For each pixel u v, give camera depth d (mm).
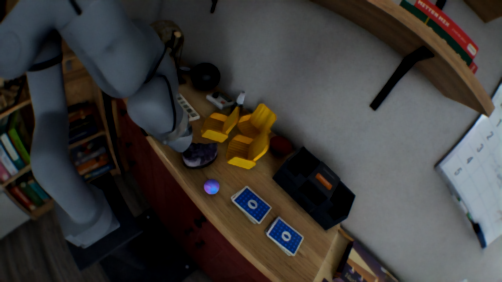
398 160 438
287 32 505
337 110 515
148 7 784
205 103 648
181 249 1007
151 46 189
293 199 493
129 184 1142
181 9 741
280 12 485
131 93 189
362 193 554
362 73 423
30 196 487
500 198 165
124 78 162
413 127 378
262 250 358
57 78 163
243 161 485
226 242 444
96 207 289
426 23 158
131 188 1130
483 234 210
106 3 94
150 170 661
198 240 618
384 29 245
